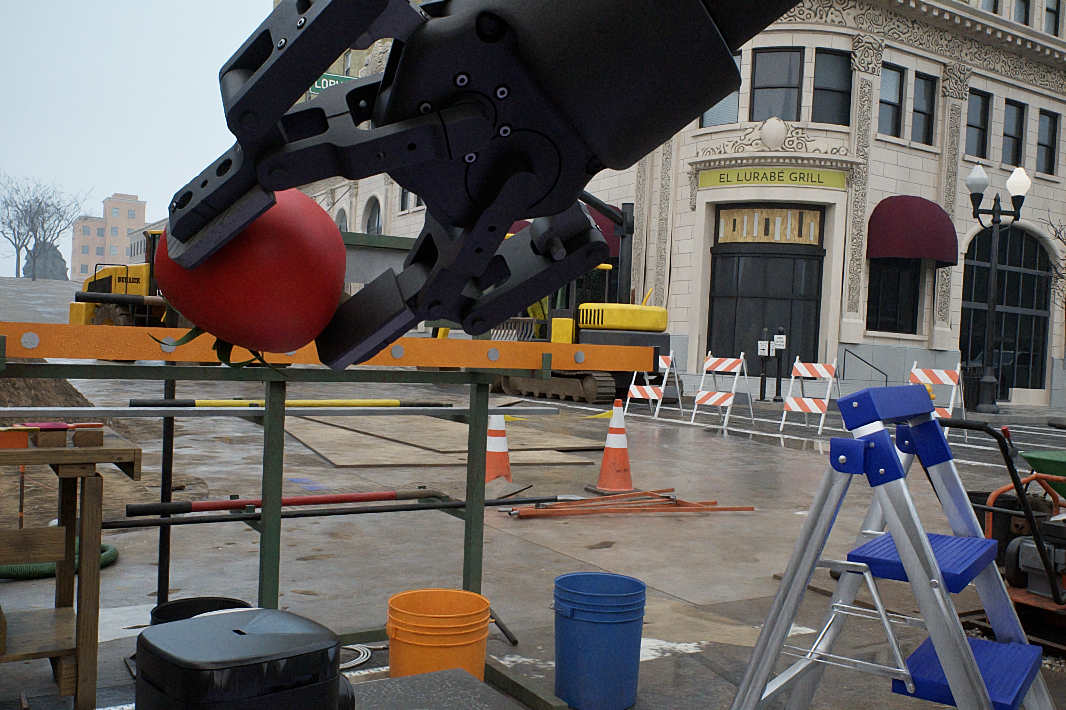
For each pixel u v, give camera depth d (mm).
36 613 3019
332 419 12249
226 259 309
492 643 3679
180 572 4552
